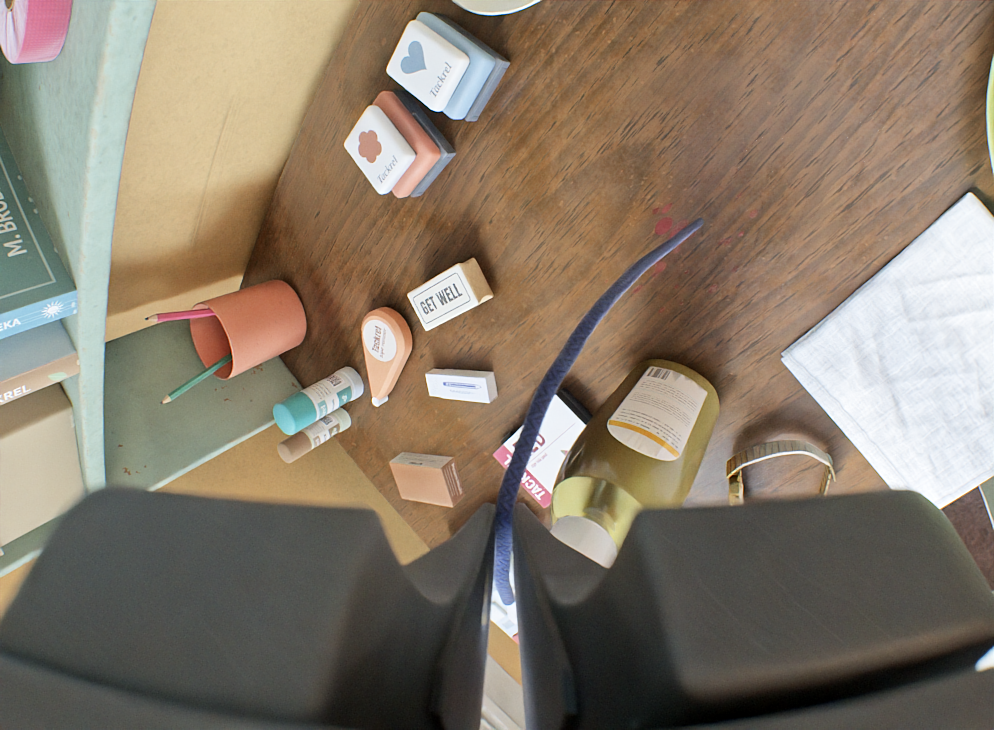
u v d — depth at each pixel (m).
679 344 0.364
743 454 0.348
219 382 0.551
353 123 0.450
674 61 0.305
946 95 0.232
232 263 0.629
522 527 0.105
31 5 0.135
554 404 0.414
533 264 0.404
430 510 0.564
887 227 0.272
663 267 0.353
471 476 0.513
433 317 0.433
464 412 0.490
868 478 0.319
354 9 0.448
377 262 0.486
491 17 0.355
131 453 0.446
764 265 0.318
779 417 0.342
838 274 0.295
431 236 0.445
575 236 0.379
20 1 0.137
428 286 0.426
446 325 0.467
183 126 0.410
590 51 0.329
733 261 0.328
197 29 0.346
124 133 0.173
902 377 0.287
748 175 0.306
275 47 0.419
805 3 0.255
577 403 0.417
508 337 0.437
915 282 0.268
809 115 0.276
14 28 0.145
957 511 0.919
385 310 0.484
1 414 0.258
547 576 0.072
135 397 0.481
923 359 0.277
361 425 0.577
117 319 0.529
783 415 0.340
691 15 0.290
